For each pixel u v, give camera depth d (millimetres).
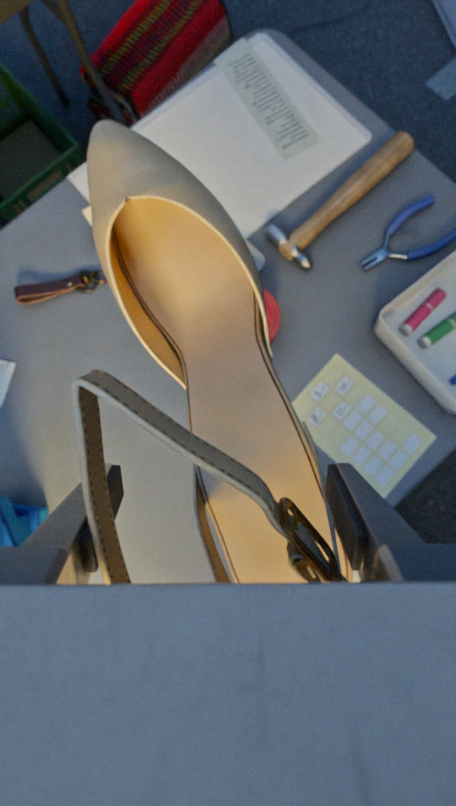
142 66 1204
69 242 533
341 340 494
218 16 1234
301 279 510
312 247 516
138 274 223
